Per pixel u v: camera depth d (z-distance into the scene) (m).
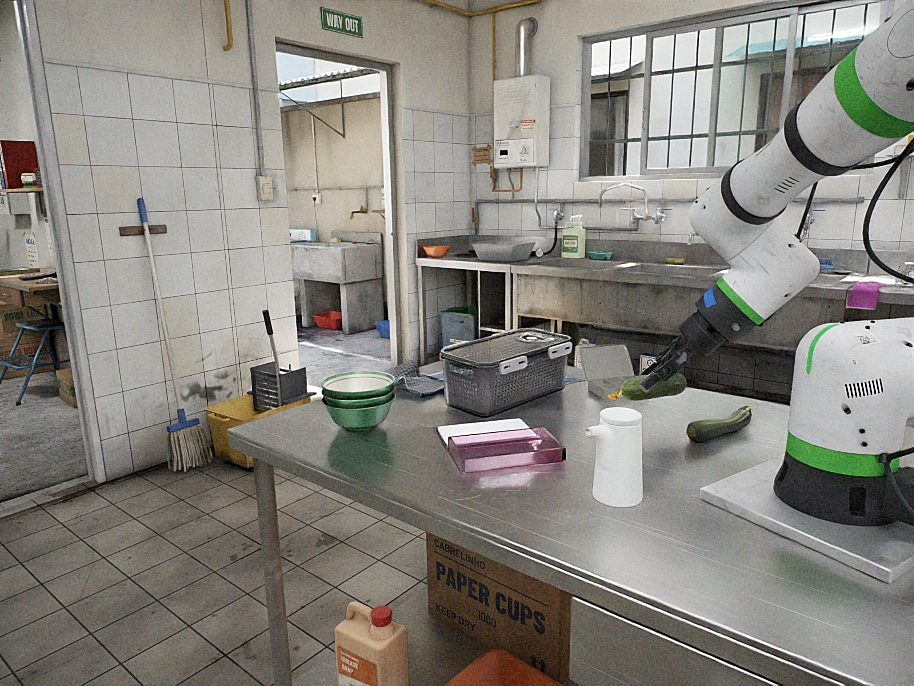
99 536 2.431
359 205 6.084
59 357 4.764
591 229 4.074
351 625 1.325
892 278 2.979
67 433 3.499
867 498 0.820
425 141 4.223
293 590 2.081
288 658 1.369
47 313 4.753
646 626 0.729
